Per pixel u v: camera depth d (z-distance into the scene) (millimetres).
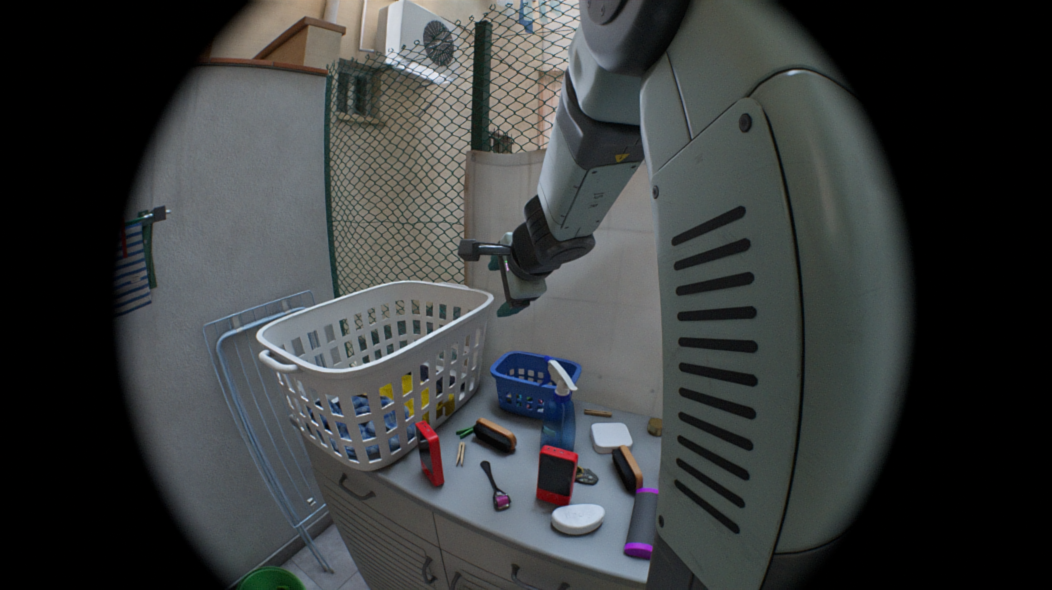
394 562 815
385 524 743
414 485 630
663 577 89
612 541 509
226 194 851
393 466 675
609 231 855
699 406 81
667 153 92
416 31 2101
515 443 734
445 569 697
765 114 51
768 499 52
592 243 386
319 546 1259
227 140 799
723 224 69
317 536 1311
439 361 1100
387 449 655
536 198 385
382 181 2671
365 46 2126
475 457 720
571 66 180
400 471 663
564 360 921
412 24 2042
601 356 965
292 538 1184
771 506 51
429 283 1067
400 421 666
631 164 239
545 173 308
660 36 78
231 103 765
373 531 794
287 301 1148
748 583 50
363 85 2407
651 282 846
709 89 66
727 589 56
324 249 1268
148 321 655
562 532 534
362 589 1093
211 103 698
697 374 83
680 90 78
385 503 700
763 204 56
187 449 777
